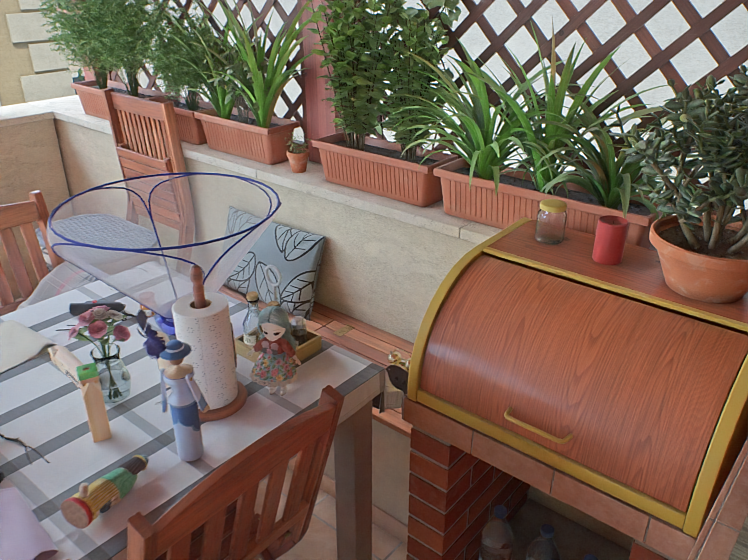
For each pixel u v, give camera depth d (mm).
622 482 1315
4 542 1118
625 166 1724
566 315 1435
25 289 2385
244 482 1182
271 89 2418
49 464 1296
